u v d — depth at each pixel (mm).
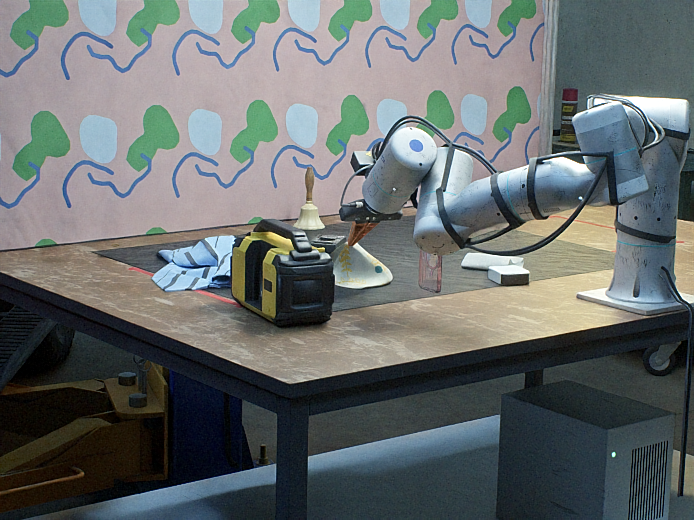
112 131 3989
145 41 4004
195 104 4121
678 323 3408
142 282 3561
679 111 3362
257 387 2889
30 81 3829
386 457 4489
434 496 4186
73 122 3916
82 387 4886
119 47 3960
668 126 3358
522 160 4872
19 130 3832
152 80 4036
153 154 4075
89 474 4487
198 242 4026
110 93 3968
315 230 4227
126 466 4569
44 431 4952
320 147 4395
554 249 4048
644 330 3345
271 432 5458
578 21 7213
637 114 3138
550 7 4798
